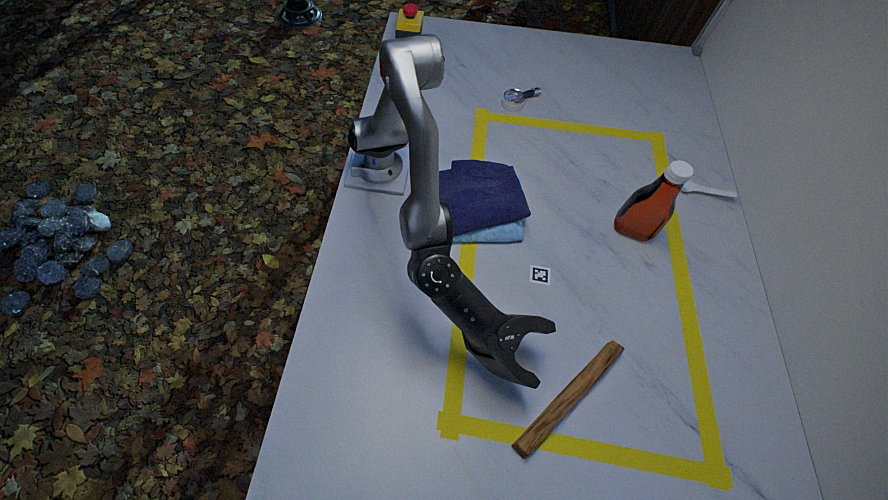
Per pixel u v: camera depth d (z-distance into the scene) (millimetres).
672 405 794
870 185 727
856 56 790
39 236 1837
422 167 620
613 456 750
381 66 605
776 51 988
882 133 721
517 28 1347
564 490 724
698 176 1063
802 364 799
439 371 819
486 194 950
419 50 583
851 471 685
